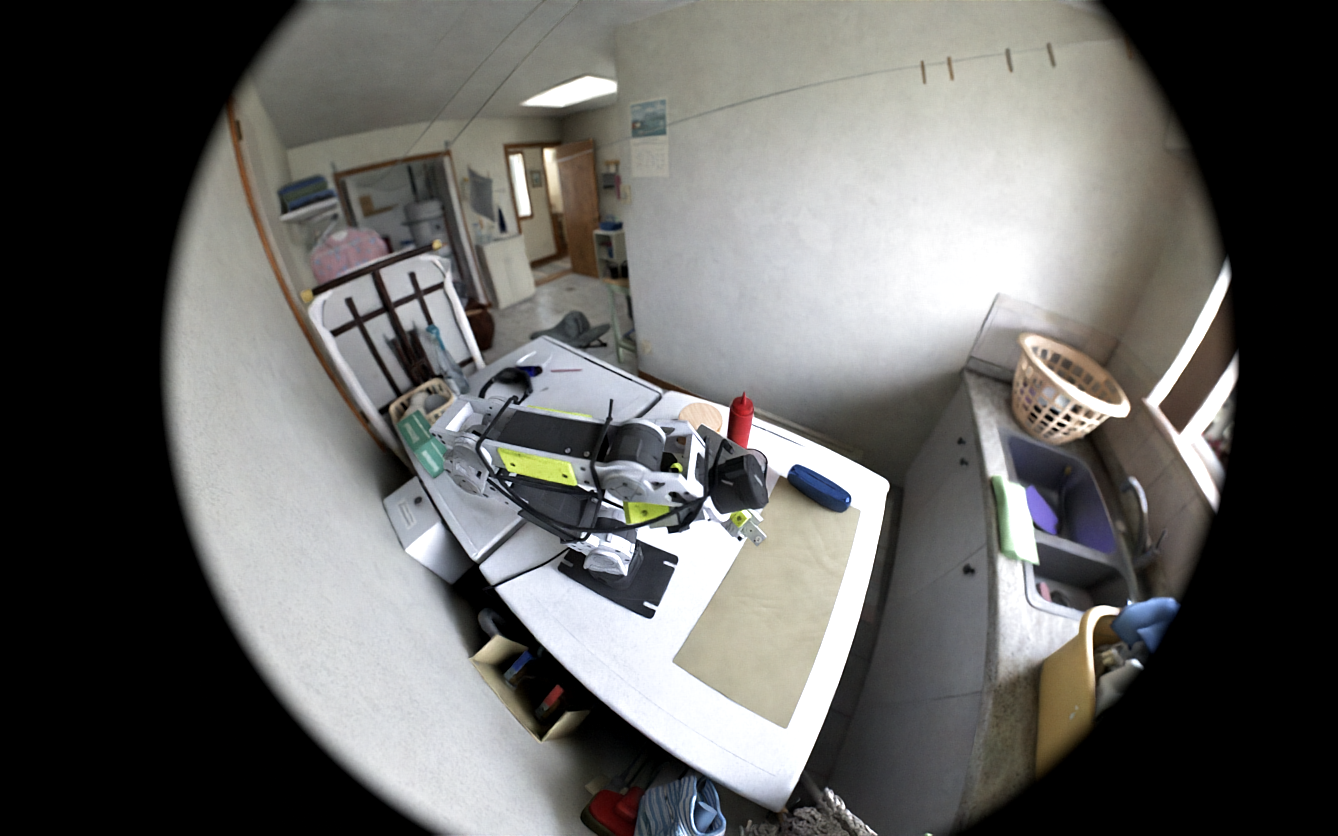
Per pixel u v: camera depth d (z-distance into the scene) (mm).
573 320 3059
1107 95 415
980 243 953
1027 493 781
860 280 1314
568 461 284
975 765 208
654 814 175
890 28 738
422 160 2491
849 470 721
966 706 347
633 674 376
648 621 450
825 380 1666
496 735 232
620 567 431
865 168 1074
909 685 572
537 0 843
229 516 105
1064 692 203
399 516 564
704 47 1113
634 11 1072
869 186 1101
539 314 3651
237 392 194
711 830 149
